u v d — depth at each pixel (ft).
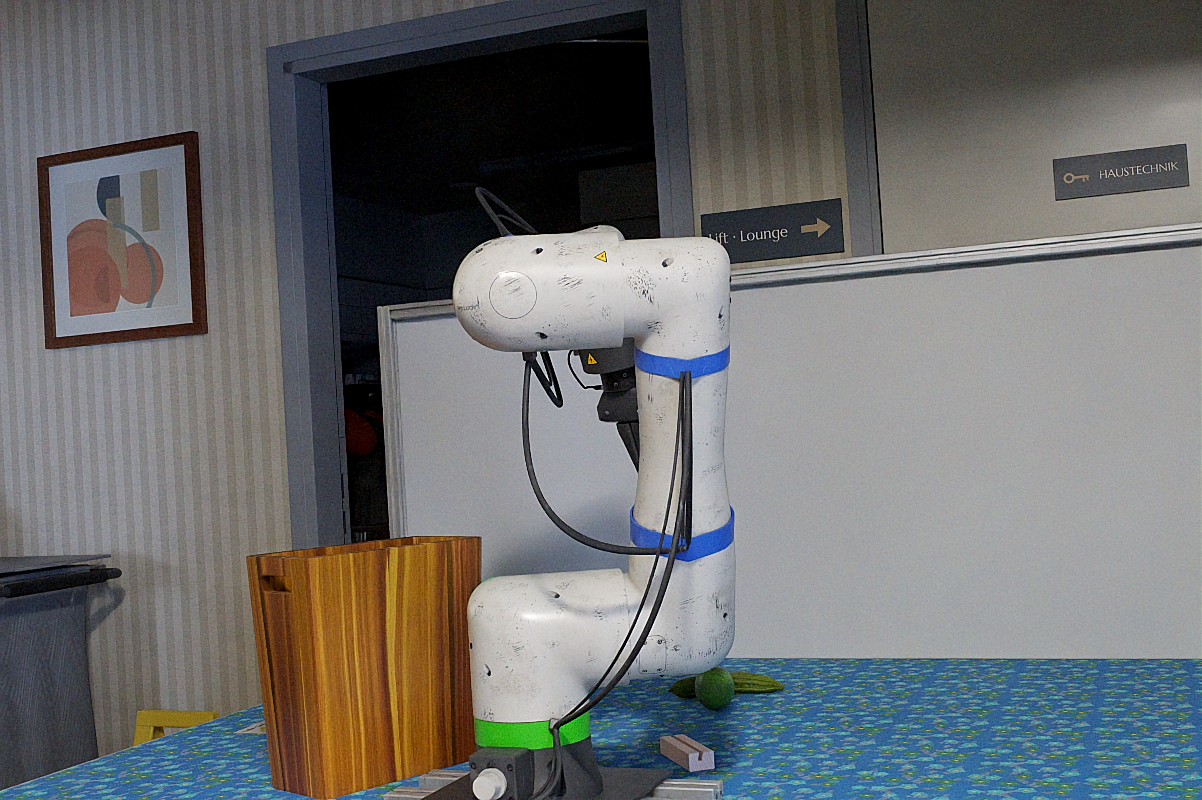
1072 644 8.199
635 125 20.310
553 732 5.003
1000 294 8.362
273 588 6.260
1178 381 7.986
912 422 8.557
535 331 4.655
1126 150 8.478
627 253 4.702
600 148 21.475
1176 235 7.902
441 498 9.782
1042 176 8.670
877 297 8.640
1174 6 8.383
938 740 6.334
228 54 11.017
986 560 8.387
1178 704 6.765
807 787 5.653
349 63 10.572
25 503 11.787
